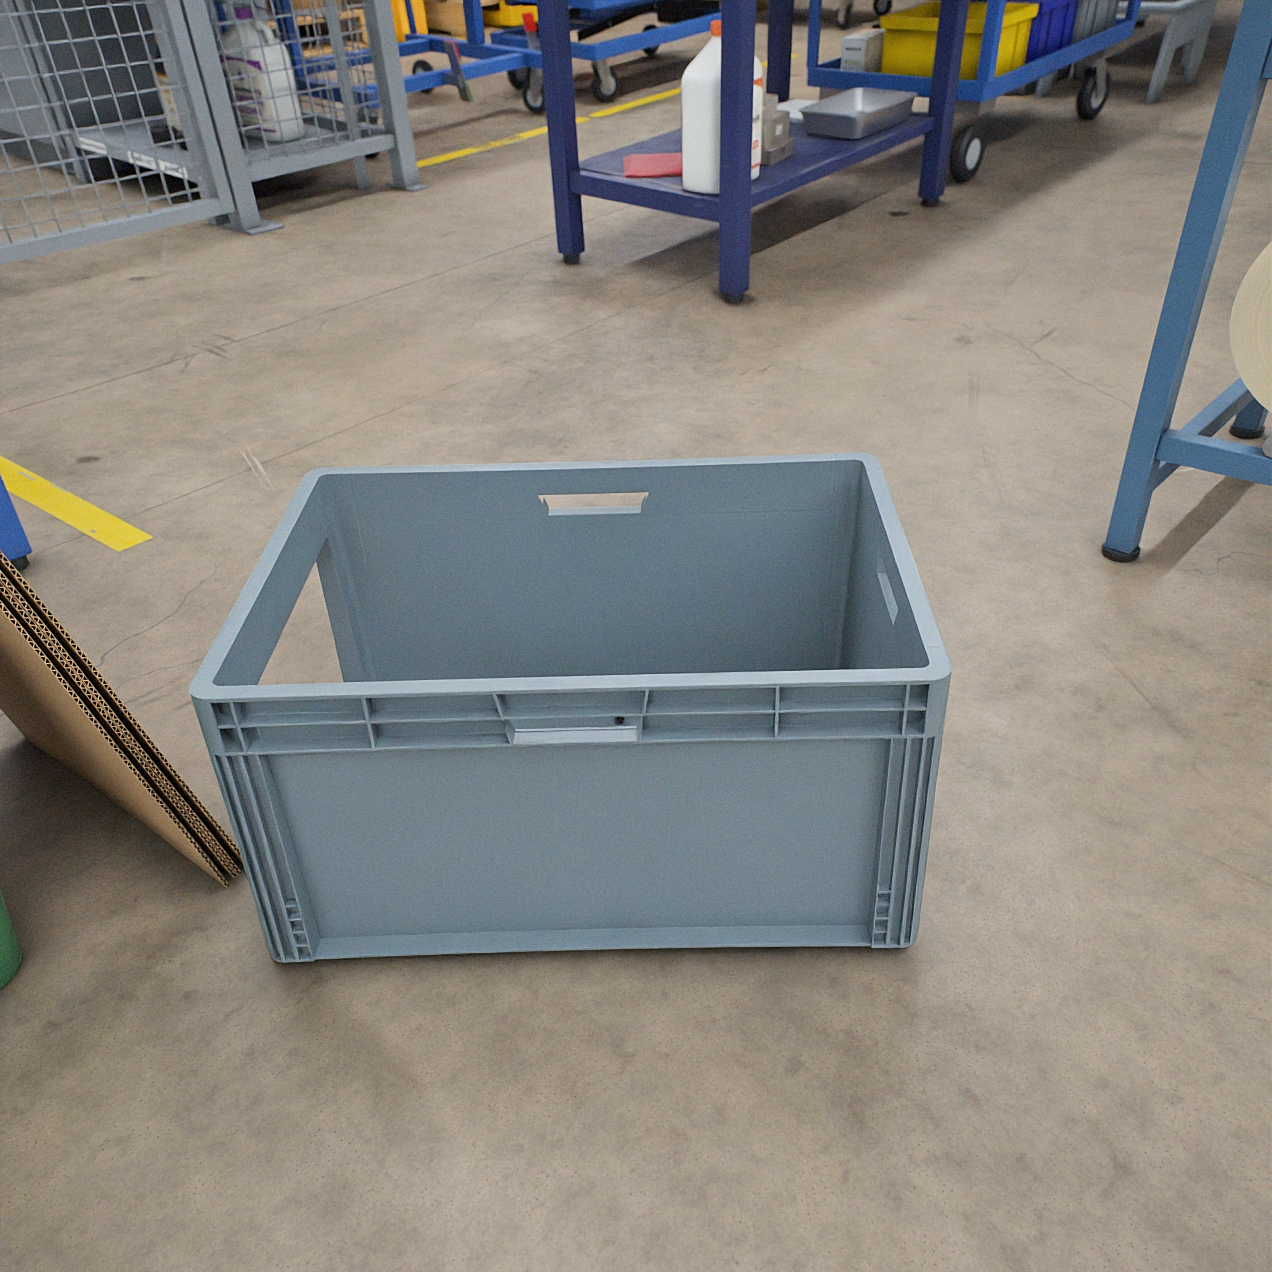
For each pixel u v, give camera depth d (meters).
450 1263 0.826
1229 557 1.523
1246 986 0.990
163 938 1.070
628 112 3.866
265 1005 1.004
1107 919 1.046
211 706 0.867
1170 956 1.014
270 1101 0.932
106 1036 0.990
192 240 2.828
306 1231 0.850
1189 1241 0.828
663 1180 0.864
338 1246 0.840
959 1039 0.951
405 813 0.947
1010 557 1.545
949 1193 0.852
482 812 0.946
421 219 2.950
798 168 2.466
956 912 1.055
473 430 1.937
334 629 1.226
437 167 3.363
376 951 1.021
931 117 2.758
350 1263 0.830
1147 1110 0.902
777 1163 0.871
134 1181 0.889
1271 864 1.096
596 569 1.209
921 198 2.926
